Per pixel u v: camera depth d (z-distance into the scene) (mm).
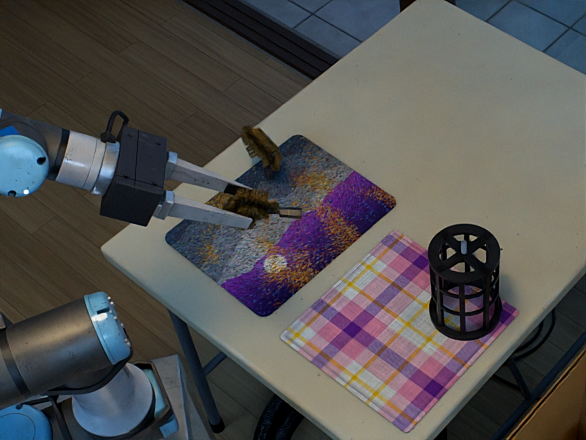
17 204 2497
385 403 1459
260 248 1628
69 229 2448
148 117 2671
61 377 1023
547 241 1633
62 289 2343
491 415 2136
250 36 2844
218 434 2117
